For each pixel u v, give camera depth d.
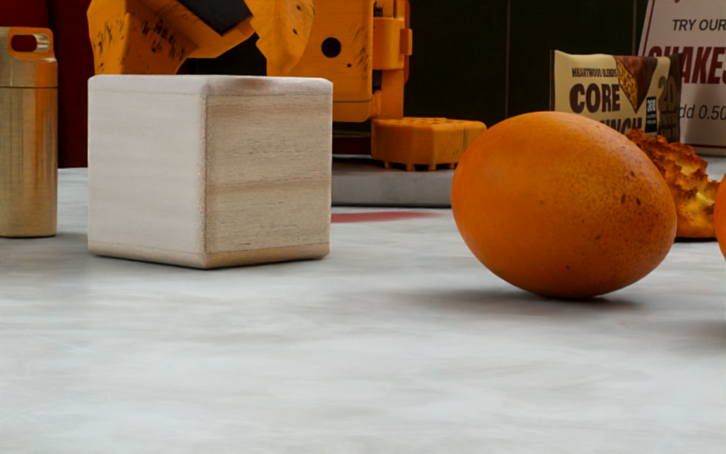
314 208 0.508
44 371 0.327
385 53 0.714
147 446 0.267
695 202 0.585
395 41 0.731
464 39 1.386
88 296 0.428
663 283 0.472
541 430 0.283
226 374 0.327
